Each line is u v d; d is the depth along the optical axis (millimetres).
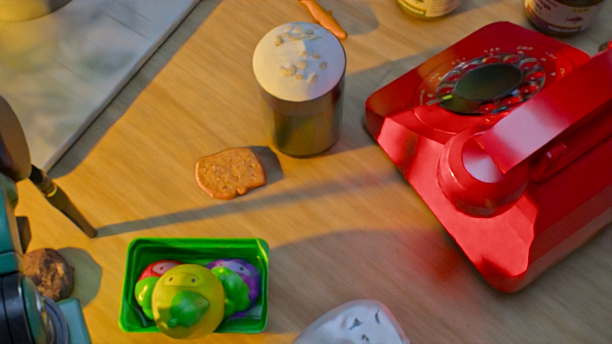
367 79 661
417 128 556
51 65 659
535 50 587
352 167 624
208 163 621
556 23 654
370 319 543
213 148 634
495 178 449
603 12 688
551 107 456
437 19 688
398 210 606
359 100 652
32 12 672
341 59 537
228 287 519
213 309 483
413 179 597
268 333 564
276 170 624
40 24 679
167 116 649
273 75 526
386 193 613
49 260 580
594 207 509
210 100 655
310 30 534
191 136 639
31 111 639
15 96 646
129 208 611
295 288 579
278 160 628
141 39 669
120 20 679
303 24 544
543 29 673
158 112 650
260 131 640
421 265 585
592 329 561
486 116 536
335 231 599
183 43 682
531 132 452
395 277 581
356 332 538
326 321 543
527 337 559
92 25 677
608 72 465
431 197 583
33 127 632
